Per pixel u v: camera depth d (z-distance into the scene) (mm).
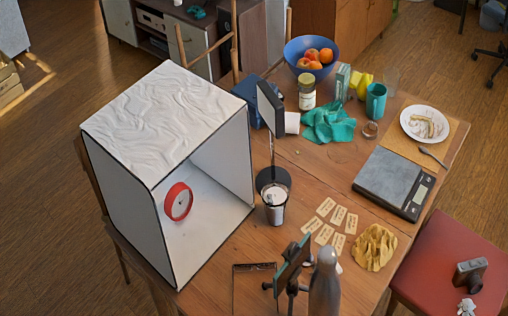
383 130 1592
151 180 989
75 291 2130
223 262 1263
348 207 1363
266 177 1451
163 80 1261
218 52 2907
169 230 1353
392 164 1424
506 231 2155
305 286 1106
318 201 1390
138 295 2098
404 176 1384
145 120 1140
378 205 1358
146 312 2032
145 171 1010
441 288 1469
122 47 3765
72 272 2210
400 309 1937
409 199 1333
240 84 1672
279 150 1562
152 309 2041
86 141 1167
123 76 3440
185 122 1121
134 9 3311
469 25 3626
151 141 1079
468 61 3243
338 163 1496
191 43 2900
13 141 3007
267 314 1142
